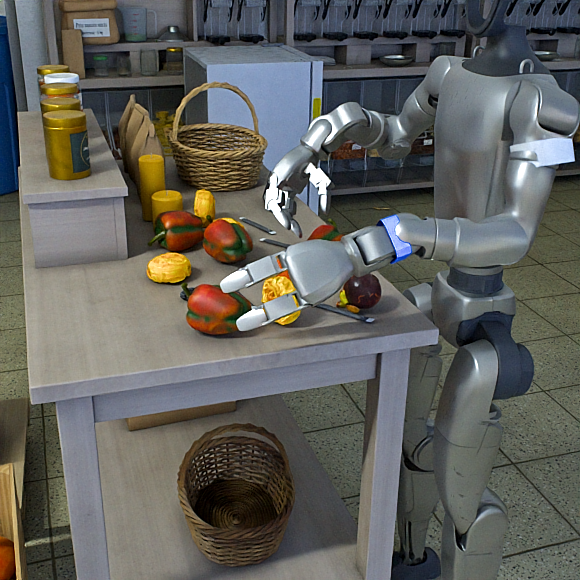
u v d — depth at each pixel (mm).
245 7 3847
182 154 1815
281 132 3094
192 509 1463
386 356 1239
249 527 1551
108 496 1635
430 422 1610
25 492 2010
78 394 1065
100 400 1129
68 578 1747
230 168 1788
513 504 1996
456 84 1231
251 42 3769
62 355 1119
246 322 1070
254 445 1652
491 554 1421
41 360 1105
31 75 3693
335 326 1213
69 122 1372
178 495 1500
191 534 1537
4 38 3937
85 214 1390
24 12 3579
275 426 1875
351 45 3929
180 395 1167
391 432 1304
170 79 3582
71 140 1385
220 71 2930
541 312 3010
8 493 1635
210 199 1582
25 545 1838
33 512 1942
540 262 3467
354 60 3964
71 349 1135
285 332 1193
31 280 1353
